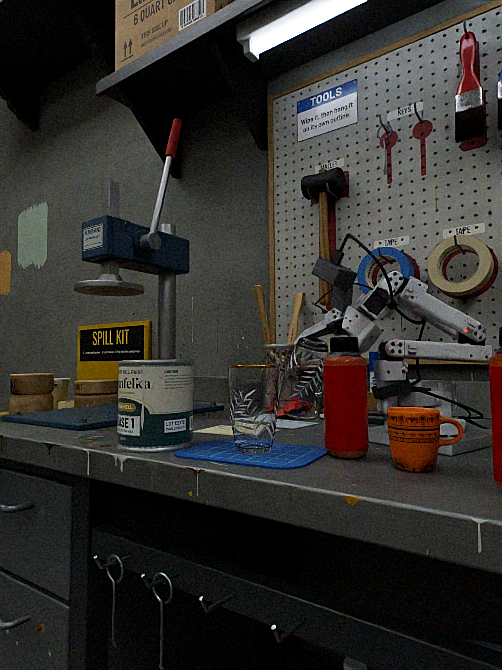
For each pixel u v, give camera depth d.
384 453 0.587
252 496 0.470
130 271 1.616
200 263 1.422
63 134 1.901
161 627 0.547
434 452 0.485
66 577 0.696
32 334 1.974
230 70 1.161
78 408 1.079
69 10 1.566
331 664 1.113
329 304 1.129
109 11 1.570
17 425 0.885
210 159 1.417
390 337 1.036
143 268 1.104
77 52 1.774
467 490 0.420
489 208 0.931
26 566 0.761
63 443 0.682
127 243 1.013
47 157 1.965
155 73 1.267
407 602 1.015
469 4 0.997
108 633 0.701
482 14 0.957
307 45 1.161
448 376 0.986
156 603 0.780
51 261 1.913
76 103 1.855
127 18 1.287
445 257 0.944
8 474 0.809
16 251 2.084
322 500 0.424
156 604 0.780
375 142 1.079
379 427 0.696
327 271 0.594
